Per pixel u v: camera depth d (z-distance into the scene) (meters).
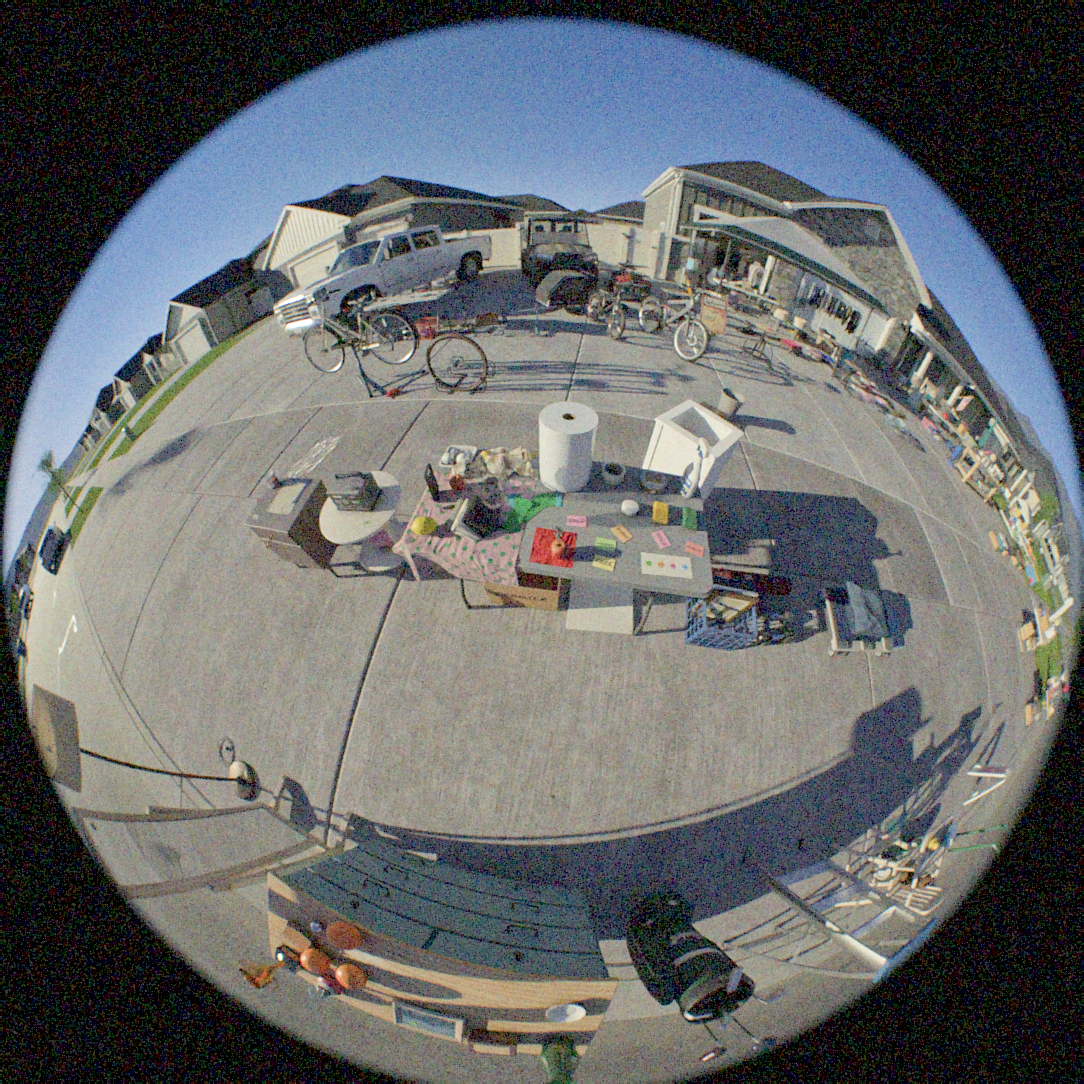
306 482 1.569
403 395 3.109
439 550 1.156
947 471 3.359
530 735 1.466
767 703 1.496
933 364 5.563
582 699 1.564
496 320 4.216
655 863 1.081
